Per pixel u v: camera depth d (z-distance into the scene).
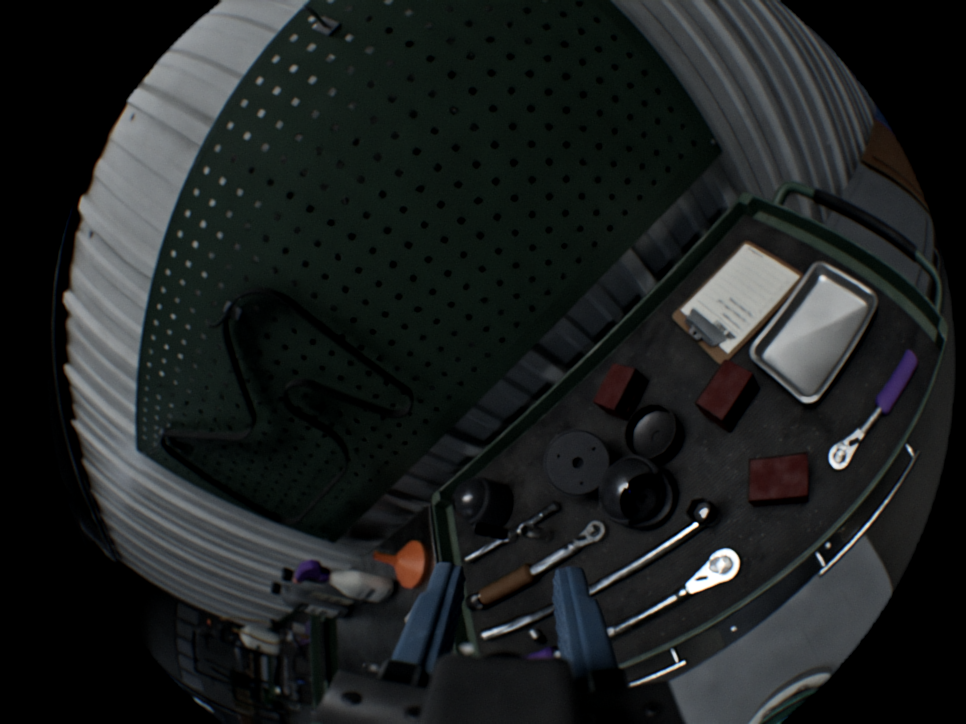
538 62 0.370
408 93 0.367
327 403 0.616
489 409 0.766
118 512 0.711
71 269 0.280
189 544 0.872
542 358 0.692
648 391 0.553
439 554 0.676
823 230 0.366
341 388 0.605
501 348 0.631
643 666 0.895
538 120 0.422
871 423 0.242
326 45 0.293
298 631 1.005
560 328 0.677
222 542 0.890
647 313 0.625
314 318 0.506
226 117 0.304
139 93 0.168
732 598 0.295
